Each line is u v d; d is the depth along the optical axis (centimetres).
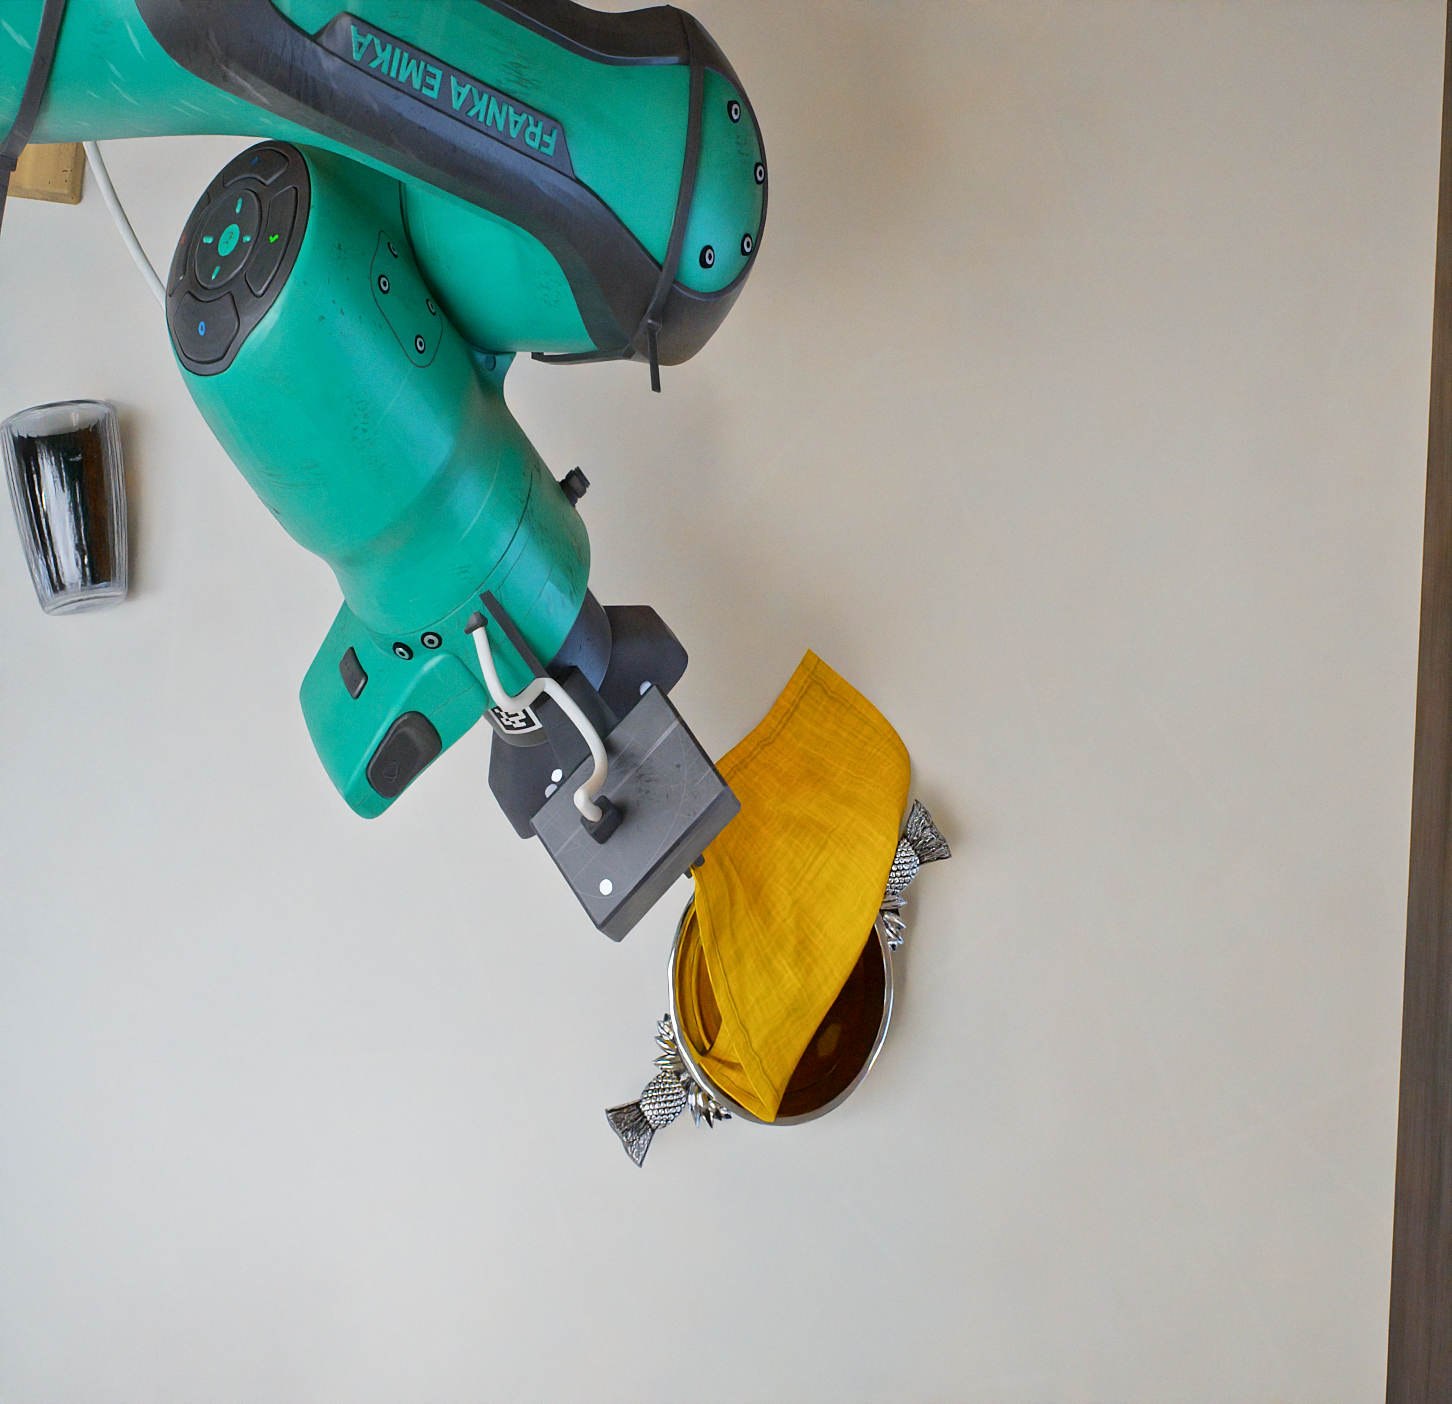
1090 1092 100.3
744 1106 95.4
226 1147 99.6
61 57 54.2
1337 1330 99.0
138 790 101.6
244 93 55.9
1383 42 106.7
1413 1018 176.3
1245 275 105.1
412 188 69.7
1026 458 103.9
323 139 58.6
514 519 71.9
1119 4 106.8
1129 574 103.3
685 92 65.6
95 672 102.2
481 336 72.0
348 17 56.6
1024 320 104.7
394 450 67.3
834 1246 99.3
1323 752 102.3
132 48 54.4
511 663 73.9
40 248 104.7
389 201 69.3
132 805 101.5
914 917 101.2
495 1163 99.6
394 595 71.3
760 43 106.3
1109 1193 99.7
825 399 104.2
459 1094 100.0
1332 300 105.0
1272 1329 99.0
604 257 64.6
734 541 103.3
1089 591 103.1
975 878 101.4
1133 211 105.5
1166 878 101.5
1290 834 101.8
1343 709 102.6
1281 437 104.2
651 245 65.3
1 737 101.8
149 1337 98.5
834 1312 98.9
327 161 66.5
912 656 102.7
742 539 103.3
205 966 100.6
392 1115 99.8
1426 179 105.8
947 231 105.3
